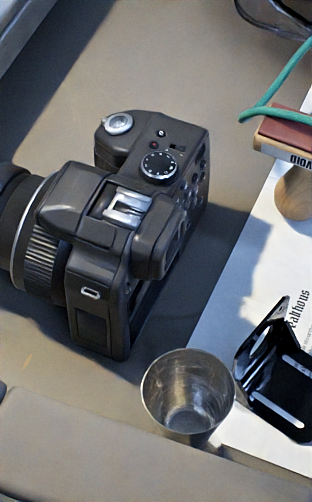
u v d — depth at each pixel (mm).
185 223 571
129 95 728
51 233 564
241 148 702
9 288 641
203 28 765
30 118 716
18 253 579
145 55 749
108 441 408
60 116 717
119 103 724
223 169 692
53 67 743
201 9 776
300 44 756
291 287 640
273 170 690
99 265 554
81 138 706
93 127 712
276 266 649
